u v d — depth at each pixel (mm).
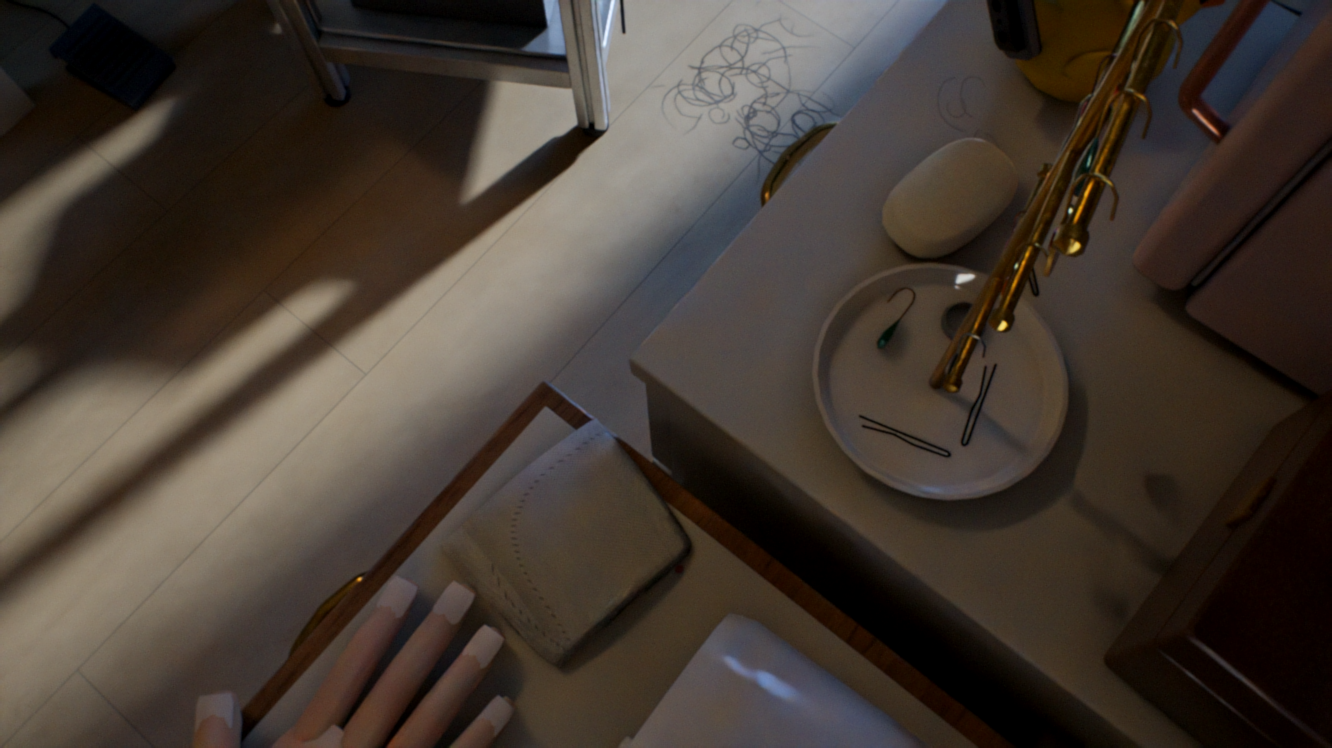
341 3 1421
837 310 521
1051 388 511
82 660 1262
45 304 1431
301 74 1562
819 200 560
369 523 1319
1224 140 437
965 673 575
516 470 550
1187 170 564
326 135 1523
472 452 1350
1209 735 446
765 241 551
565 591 517
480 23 1406
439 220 1472
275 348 1405
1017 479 490
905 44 1570
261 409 1374
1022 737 598
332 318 1420
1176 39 560
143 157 1513
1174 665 420
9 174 1505
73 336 1414
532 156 1507
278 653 1263
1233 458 507
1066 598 484
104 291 1437
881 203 559
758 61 1562
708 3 1601
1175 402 517
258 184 1495
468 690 494
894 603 563
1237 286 485
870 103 581
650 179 1492
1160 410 516
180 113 1539
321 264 1449
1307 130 398
